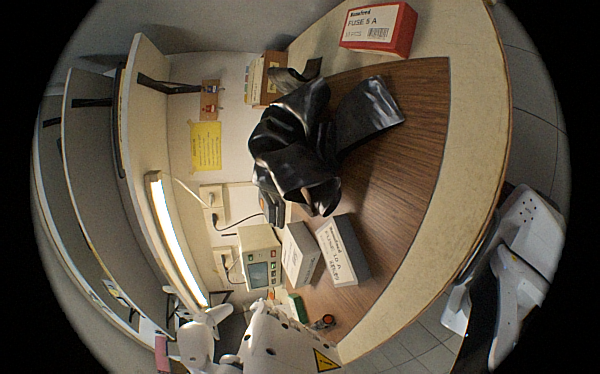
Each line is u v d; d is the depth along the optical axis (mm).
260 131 220
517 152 241
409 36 83
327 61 207
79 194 148
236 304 832
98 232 216
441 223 93
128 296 258
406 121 117
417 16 69
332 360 66
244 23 248
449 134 84
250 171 607
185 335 54
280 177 162
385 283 139
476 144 65
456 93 71
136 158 236
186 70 382
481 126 59
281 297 558
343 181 203
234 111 508
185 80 395
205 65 405
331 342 99
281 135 219
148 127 283
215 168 544
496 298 94
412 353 559
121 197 392
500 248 176
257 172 215
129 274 325
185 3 120
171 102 400
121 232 354
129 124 193
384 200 147
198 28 225
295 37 330
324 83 172
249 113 533
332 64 198
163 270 305
